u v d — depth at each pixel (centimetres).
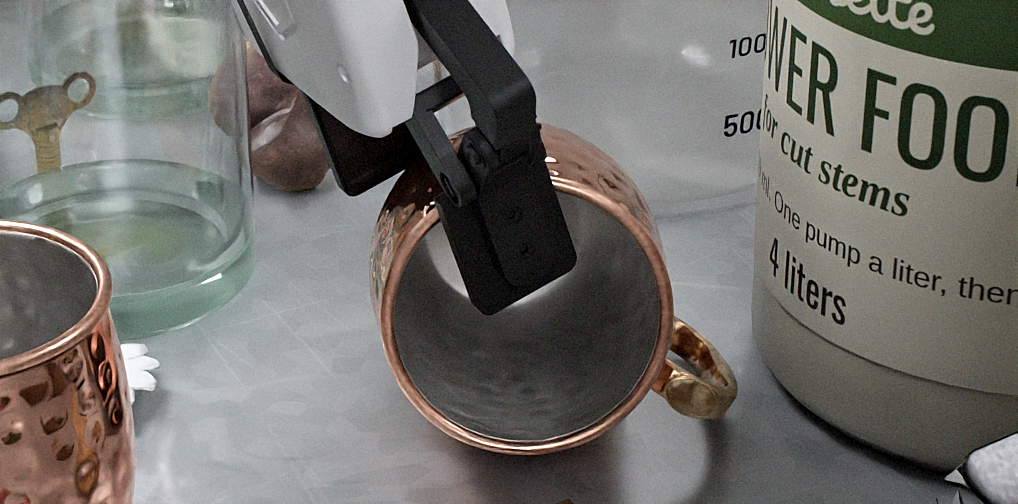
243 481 72.5
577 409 72.2
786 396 74.0
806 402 71.9
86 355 62.0
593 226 77.1
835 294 69.2
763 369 75.4
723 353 76.4
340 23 62.8
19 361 60.4
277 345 79.2
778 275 71.8
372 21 62.8
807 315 70.6
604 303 76.3
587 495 70.4
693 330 76.0
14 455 61.3
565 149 70.1
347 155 74.9
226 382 77.5
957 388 67.4
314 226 86.1
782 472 70.5
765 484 70.1
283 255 84.4
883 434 69.6
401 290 77.0
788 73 68.9
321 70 65.7
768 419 73.0
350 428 74.5
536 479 71.3
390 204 72.2
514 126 61.9
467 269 67.1
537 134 63.0
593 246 77.3
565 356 76.1
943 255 65.8
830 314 69.6
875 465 70.4
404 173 73.2
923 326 67.2
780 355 72.7
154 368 76.5
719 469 70.9
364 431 74.3
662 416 73.6
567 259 68.0
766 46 71.3
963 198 64.8
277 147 87.6
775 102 70.2
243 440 74.4
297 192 88.4
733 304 78.9
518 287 67.8
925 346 67.4
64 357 61.4
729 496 69.7
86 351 62.0
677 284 80.4
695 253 82.0
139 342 80.1
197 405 76.4
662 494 70.1
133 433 65.2
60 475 62.1
